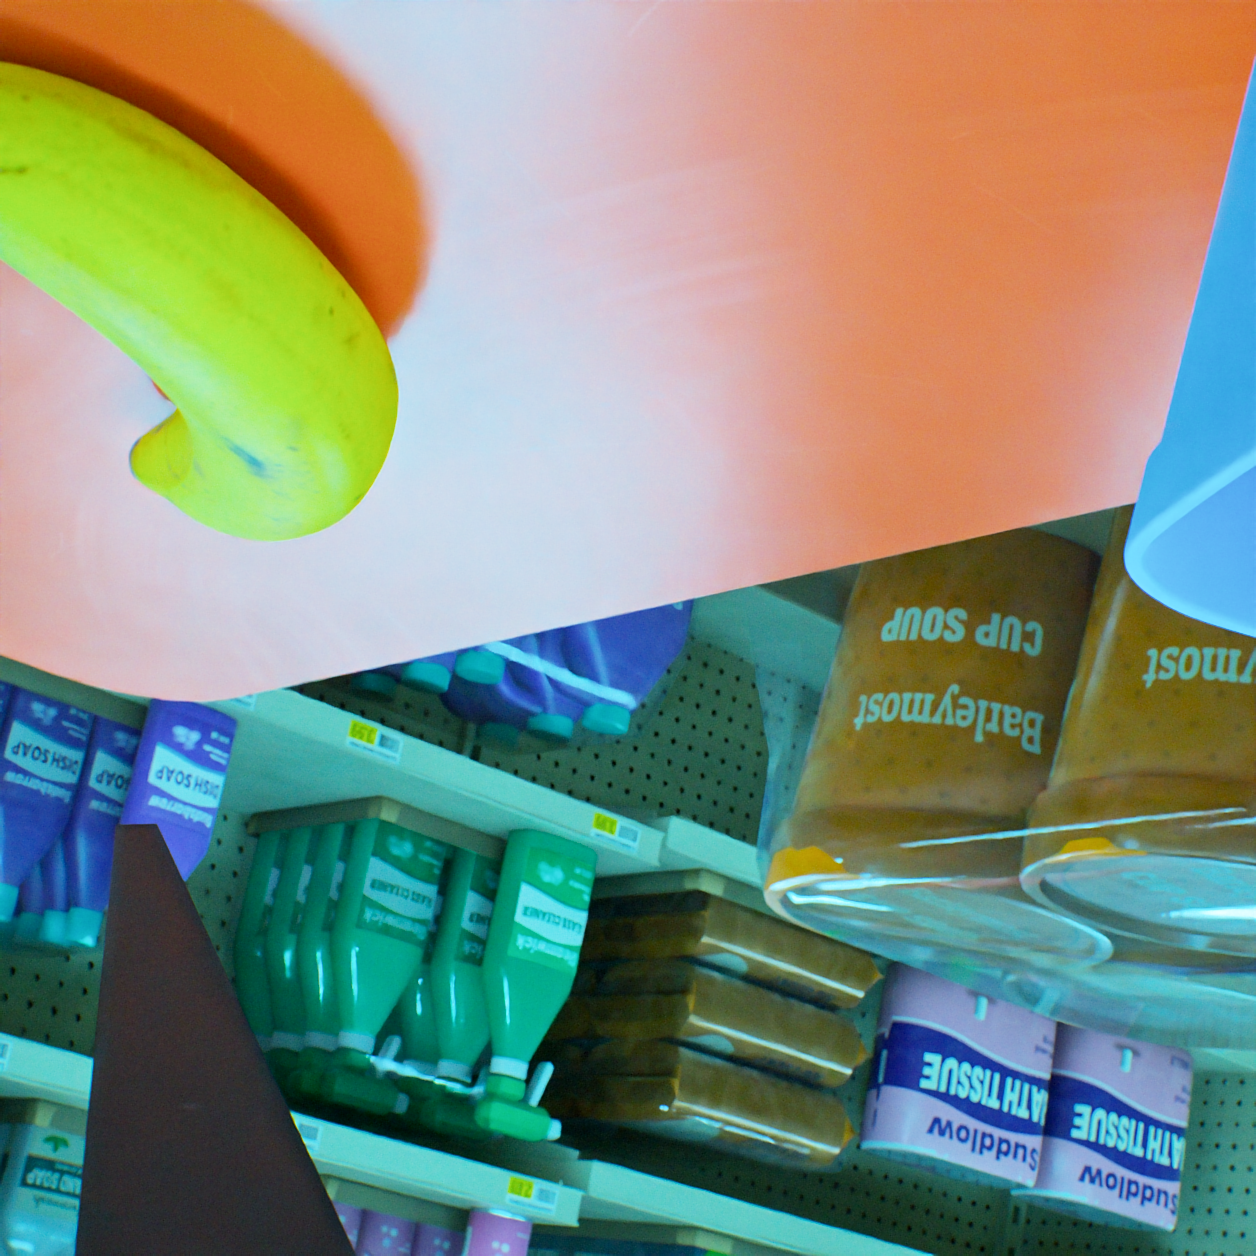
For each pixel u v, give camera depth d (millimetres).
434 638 665
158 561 646
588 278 447
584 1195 2368
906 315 438
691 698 2964
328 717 2223
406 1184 2258
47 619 715
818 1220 2985
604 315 460
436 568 611
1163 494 242
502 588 616
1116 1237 3104
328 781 2351
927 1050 2668
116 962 89
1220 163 373
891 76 367
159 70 404
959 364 452
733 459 513
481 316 470
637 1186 2395
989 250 410
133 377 530
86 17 393
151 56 400
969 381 458
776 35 362
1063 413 464
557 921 2371
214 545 625
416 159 417
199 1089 84
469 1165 2281
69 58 406
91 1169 81
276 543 615
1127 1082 2830
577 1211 2348
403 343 488
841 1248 2544
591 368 483
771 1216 2492
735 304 446
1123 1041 2834
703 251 429
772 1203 2945
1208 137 366
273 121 413
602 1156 2802
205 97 410
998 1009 2719
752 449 506
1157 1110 2856
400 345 489
